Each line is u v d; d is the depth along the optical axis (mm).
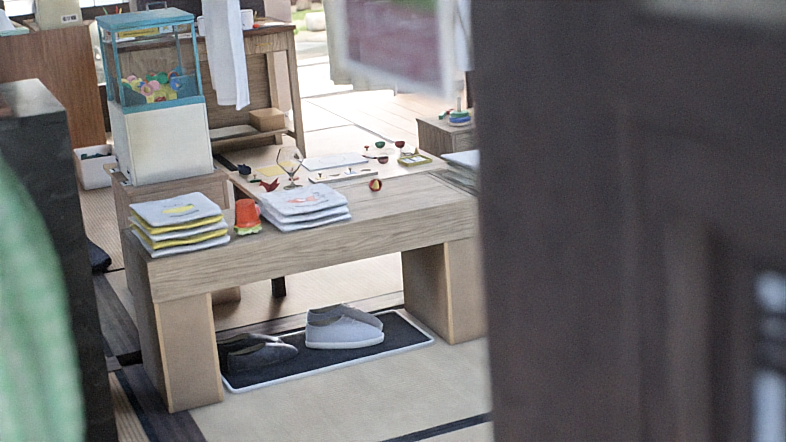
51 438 924
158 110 4258
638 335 913
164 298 3494
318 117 7600
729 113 741
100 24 4324
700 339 879
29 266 867
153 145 4283
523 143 1023
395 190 3990
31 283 862
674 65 785
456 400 3554
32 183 3055
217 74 3741
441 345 3956
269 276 3611
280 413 3558
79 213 3124
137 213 3664
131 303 4566
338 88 8502
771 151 728
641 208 875
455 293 3900
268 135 6639
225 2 3629
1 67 5871
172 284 3493
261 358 3839
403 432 3383
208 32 3930
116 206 4597
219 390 3646
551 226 1004
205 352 3596
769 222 742
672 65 787
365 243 3714
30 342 927
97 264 4908
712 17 764
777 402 850
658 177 845
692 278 861
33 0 7349
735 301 840
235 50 3596
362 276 4664
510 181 1059
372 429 3415
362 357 3885
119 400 3731
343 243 3684
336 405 3582
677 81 785
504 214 1082
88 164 6239
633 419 932
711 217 796
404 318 4179
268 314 4347
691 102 775
